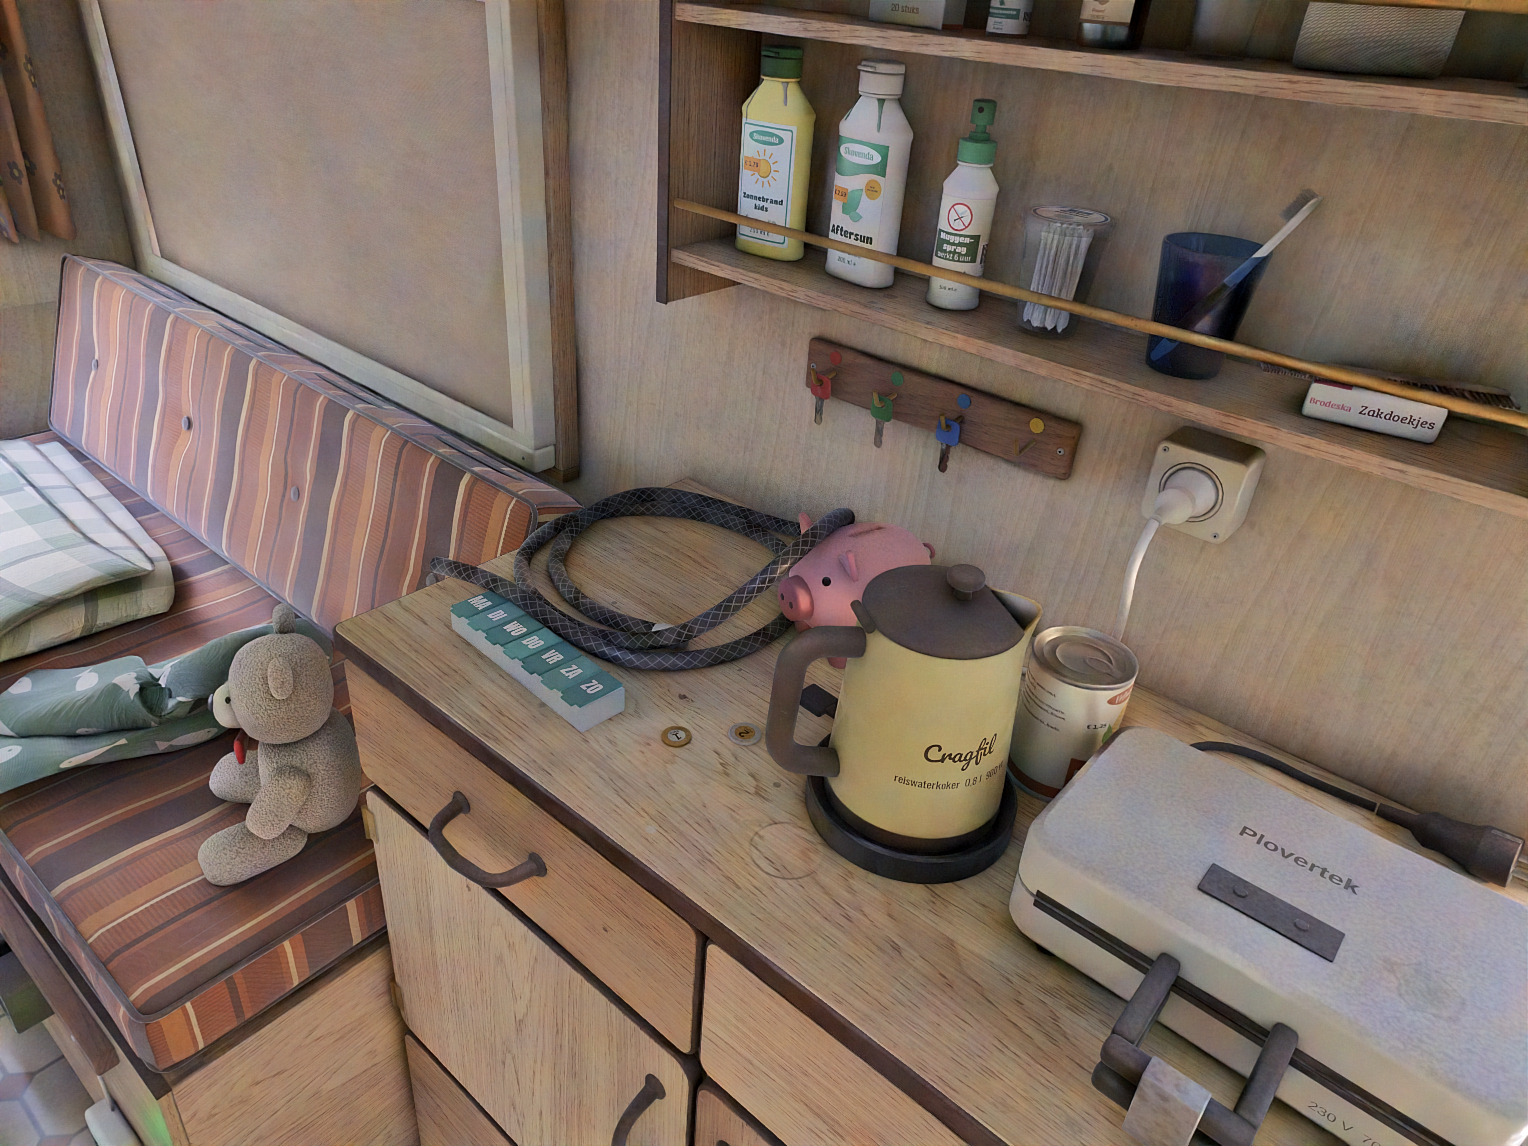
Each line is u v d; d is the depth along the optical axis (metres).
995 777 0.679
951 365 0.907
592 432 1.273
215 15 1.397
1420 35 0.572
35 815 1.116
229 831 1.035
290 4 1.276
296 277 1.511
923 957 0.634
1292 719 0.820
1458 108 0.535
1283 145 0.687
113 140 1.868
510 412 1.281
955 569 0.650
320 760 1.040
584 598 0.923
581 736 0.787
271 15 1.311
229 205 1.564
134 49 1.579
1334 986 0.532
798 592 0.850
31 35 1.742
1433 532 0.710
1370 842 0.623
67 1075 1.419
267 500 1.440
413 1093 1.216
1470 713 0.736
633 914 0.722
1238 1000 0.548
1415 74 0.590
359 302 1.422
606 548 1.033
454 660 0.858
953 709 0.631
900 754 0.653
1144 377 0.707
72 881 1.045
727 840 0.705
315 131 1.341
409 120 1.204
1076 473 0.865
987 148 0.762
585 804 0.726
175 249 1.743
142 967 0.966
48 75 1.782
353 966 1.078
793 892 0.671
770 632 0.901
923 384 0.918
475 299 1.245
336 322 1.482
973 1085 0.565
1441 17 0.566
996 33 0.718
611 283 1.155
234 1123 1.033
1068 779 0.746
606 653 0.856
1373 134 0.654
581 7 1.042
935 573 0.684
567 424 1.262
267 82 1.373
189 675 1.203
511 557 1.006
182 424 1.570
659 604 0.952
